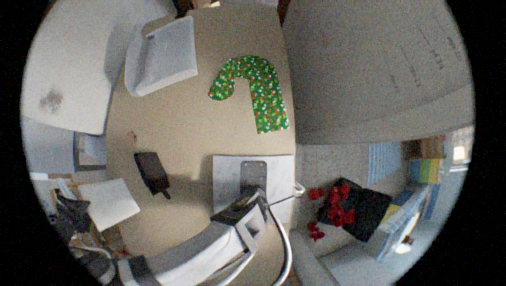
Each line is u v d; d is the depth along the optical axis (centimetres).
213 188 30.1
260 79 39.2
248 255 11.0
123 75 40.8
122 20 35.6
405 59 12.7
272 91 38.4
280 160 32.2
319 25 50.5
